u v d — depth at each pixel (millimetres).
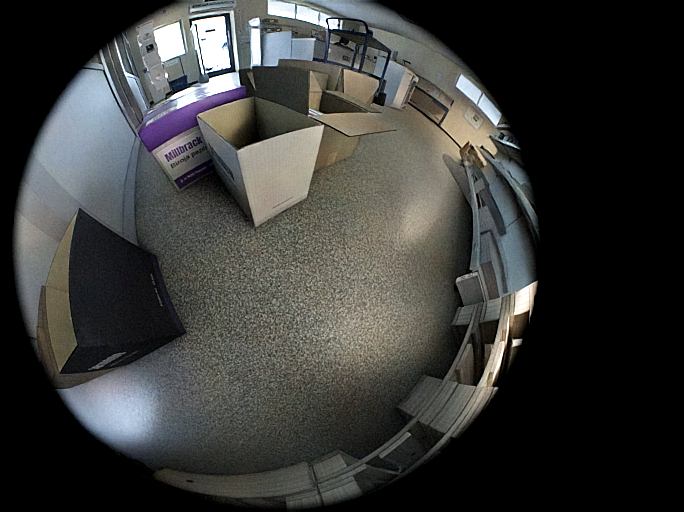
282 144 219
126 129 483
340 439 165
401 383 225
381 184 477
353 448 131
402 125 851
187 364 271
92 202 201
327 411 222
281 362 284
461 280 275
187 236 396
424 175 541
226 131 360
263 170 248
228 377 266
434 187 513
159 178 499
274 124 329
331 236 395
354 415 205
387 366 258
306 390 254
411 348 267
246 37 1145
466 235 408
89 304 89
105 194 270
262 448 163
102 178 256
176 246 385
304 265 367
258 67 214
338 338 302
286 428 203
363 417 196
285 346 299
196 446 136
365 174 492
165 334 226
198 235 397
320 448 154
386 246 384
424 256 370
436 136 1085
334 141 392
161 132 252
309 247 384
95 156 205
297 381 265
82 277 92
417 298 322
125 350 133
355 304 330
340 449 140
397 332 293
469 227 431
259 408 233
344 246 384
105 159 273
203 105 262
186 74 1531
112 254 185
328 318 320
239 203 406
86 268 106
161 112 245
